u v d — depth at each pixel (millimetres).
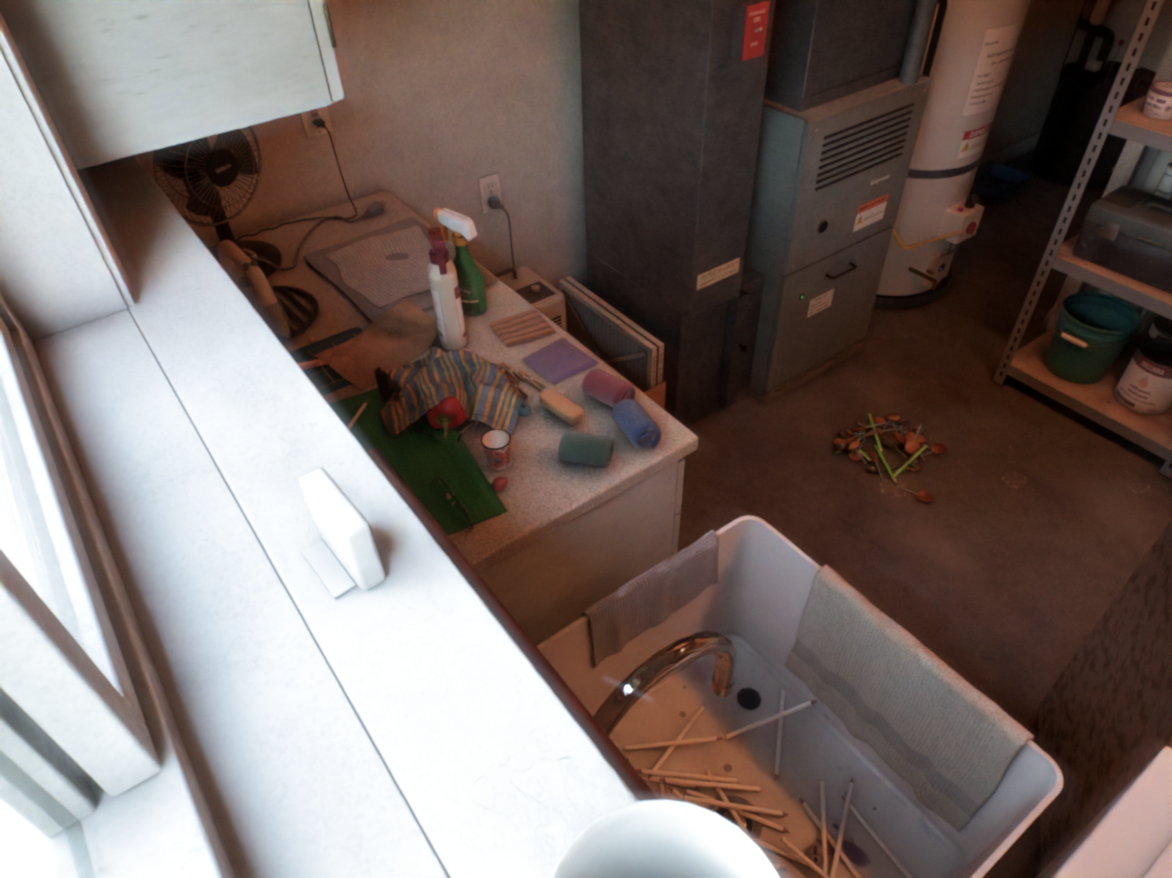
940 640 2156
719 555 1368
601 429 1468
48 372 838
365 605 612
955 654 2123
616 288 2677
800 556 1297
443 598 616
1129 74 2187
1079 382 2766
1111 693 1564
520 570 1354
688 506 2532
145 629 601
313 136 2030
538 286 2488
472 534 1290
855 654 1266
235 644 590
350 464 727
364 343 1675
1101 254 2491
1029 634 2163
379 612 607
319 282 1864
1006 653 2122
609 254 2624
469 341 1679
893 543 2404
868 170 2478
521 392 1545
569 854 361
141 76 910
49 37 842
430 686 561
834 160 2346
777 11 2160
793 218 2388
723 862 387
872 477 2607
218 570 641
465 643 586
